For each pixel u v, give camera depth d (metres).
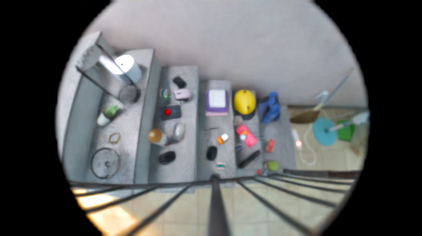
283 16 0.637
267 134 1.368
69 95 0.516
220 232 0.158
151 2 0.568
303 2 0.540
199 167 0.940
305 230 0.164
